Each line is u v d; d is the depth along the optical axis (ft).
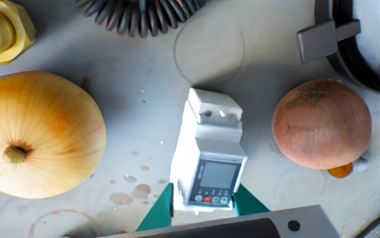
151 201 0.912
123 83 0.762
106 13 0.620
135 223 0.929
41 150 0.579
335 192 1.066
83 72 0.731
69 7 0.673
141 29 0.653
